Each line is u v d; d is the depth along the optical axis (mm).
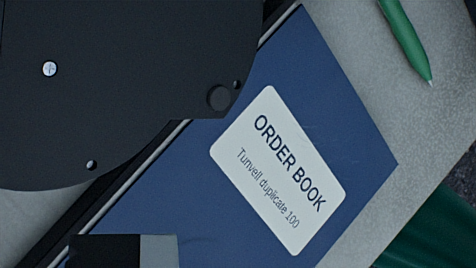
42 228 360
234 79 315
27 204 352
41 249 353
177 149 377
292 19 398
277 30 395
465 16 500
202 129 382
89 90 279
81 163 284
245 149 401
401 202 506
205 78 307
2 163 266
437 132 511
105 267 98
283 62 402
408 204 511
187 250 395
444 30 491
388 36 462
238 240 413
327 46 417
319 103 423
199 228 396
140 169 370
